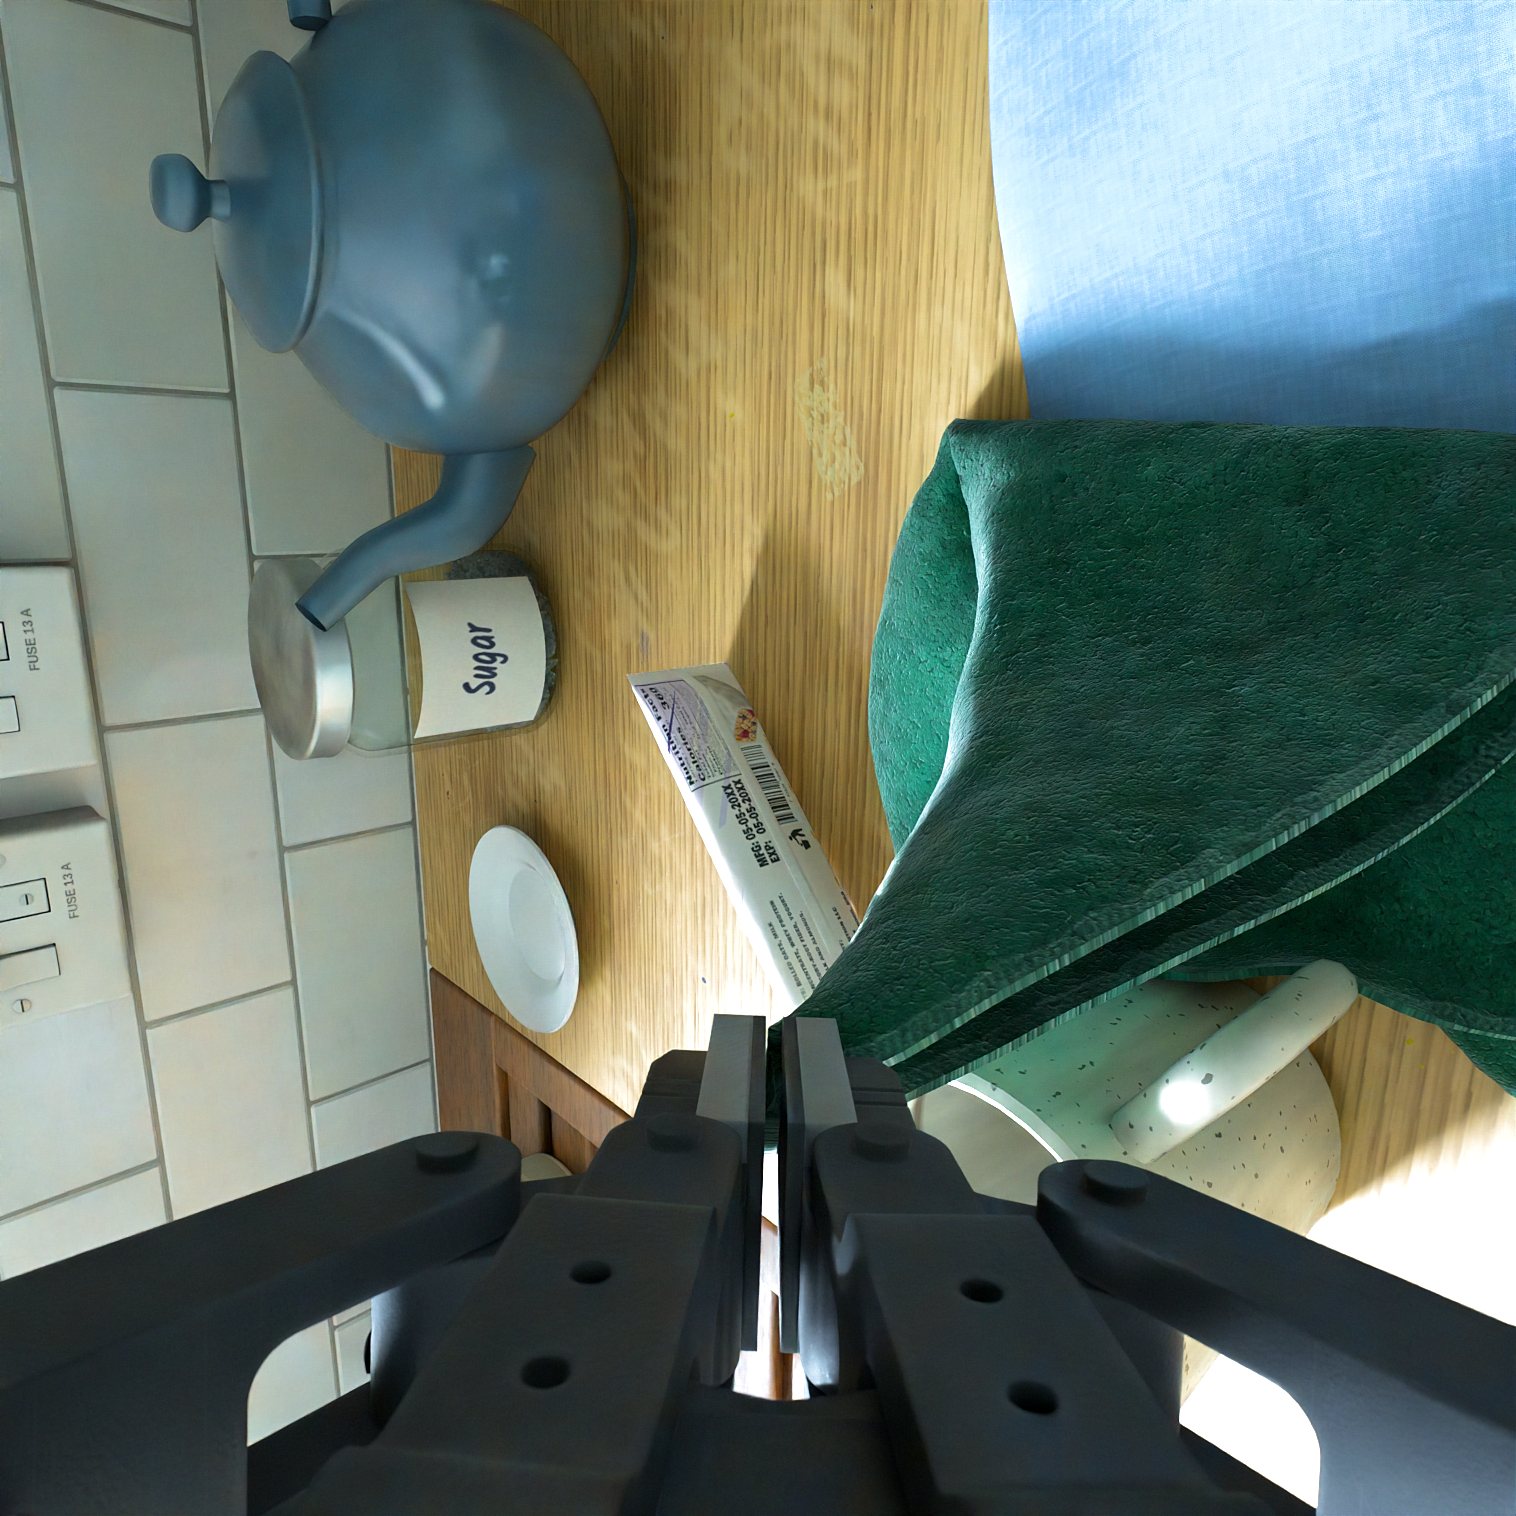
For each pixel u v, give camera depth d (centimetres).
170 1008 52.3
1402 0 19.3
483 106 29.9
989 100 25.8
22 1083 48.5
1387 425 20.5
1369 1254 23.3
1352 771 14.9
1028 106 25.1
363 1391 8.5
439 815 57.0
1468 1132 21.4
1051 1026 16.0
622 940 44.8
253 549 51.1
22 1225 49.5
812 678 33.7
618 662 41.8
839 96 29.3
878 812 32.4
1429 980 20.4
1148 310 23.7
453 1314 7.8
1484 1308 21.7
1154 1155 18.0
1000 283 26.5
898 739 28.9
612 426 39.7
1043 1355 5.3
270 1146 57.2
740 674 36.3
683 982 41.8
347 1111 60.0
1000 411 27.0
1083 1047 20.4
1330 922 22.1
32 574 42.3
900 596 28.4
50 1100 49.4
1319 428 20.4
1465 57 18.8
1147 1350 7.7
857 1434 5.5
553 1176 51.9
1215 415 22.9
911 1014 13.4
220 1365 6.4
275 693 41.3
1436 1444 5.9
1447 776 18.4
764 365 33.1
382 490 54.8
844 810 33.5
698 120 33.7
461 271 30.8
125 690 48.4
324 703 37.9
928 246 27.9
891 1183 8.3
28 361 43.7
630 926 44.2
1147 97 23.0
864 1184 8.2
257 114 29.9
